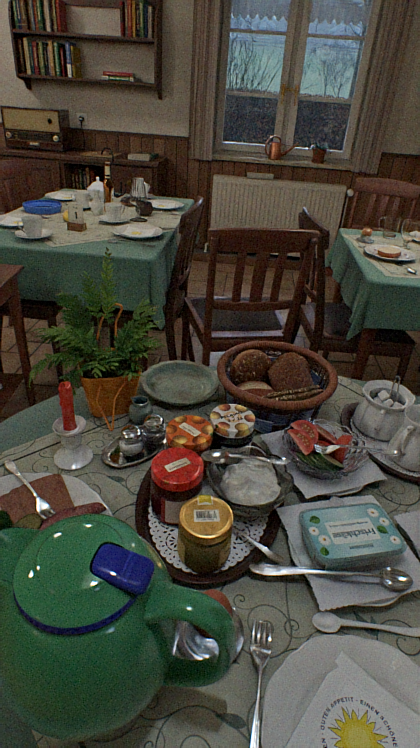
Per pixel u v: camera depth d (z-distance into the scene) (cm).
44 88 363.2
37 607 35.3
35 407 87.2
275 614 55.0
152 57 345.3
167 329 197.6
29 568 37.6
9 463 70.3
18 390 220.6
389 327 169.7
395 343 187.9
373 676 48.9
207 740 43.8
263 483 65.4
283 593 57.4
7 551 42.0
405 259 182.8
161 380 96.4
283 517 65.0
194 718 45.3
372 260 185.0
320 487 70.8
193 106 352.6
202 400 88.2
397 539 59.6
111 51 345.9
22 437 79.7
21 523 61.6
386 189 282.3
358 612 55.9
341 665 49.3
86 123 372.4
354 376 188.9
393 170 368.2
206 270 388.7
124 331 85.5
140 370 80.2
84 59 350.3
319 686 47.9
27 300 199.9
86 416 85.8
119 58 347.8
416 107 345.1
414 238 214.7
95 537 39.6
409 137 355.6
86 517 42.6
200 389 94.5
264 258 161.6
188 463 63.2
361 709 46.2
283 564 61.0
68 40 345.1
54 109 345.0
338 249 221.4
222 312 198.7
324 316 184.4
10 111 348.8
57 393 220.8
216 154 381.3
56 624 34.6
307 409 81.2
